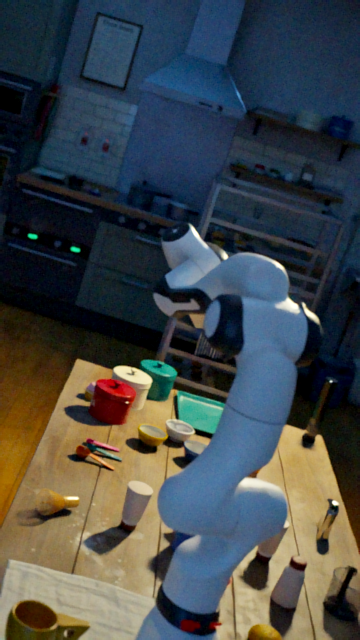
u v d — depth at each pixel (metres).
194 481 1.581
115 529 2.144
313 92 6.208
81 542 2.045
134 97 6.361
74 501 2.150
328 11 6.067
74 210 6.006
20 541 1.977
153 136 6.403
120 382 2.755
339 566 2.288
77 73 6.366
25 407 4.700
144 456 2.580
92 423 2.697
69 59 6.348
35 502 2.157
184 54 5.977
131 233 5.999
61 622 1.615
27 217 6.057
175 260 2.040
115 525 2.161
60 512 2.146
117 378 2.874
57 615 1.631
